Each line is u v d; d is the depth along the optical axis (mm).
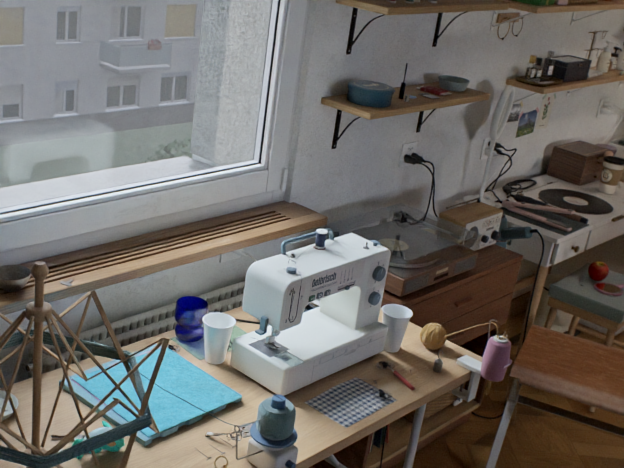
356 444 3019
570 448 3478
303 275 2122
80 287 2255
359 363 2372
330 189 3098
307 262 2194
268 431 1858
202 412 2052
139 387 1669
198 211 2714
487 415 3630
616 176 3939
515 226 3484
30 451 1684
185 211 2675
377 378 2312
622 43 4321
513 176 4018
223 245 2580
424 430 3300
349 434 2067
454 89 3177
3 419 1965
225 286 2805
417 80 3232
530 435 3531
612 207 3795
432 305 2922
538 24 3696
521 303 4527
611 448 3510
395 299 2806
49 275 2279
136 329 2497
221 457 1934
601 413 3743
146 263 2408
